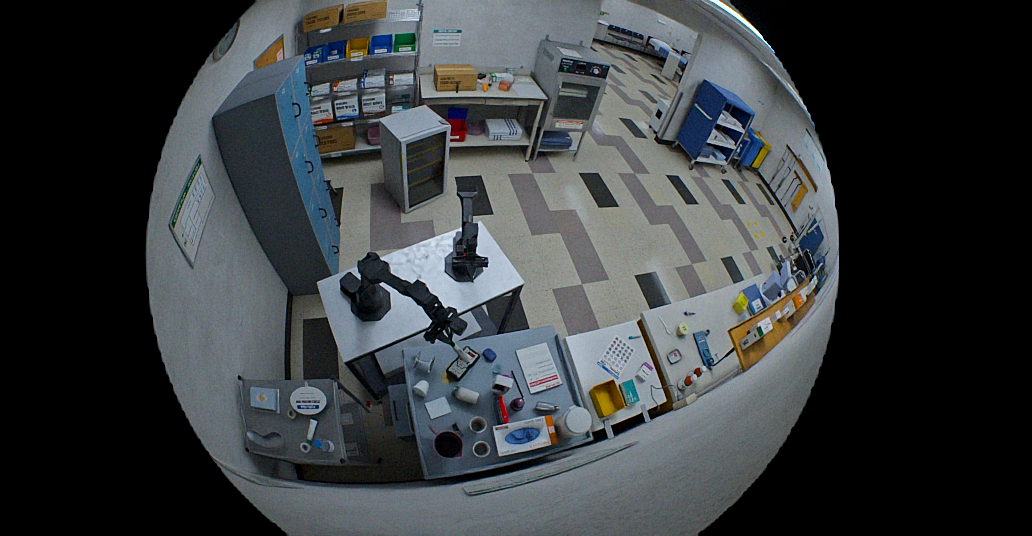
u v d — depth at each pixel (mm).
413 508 448
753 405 287
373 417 2046
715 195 4358
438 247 1824
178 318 788
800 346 395
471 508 388
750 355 1136
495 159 3895
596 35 8600
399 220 3133
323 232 2234
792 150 4069
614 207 3699
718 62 3546
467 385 1312
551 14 2927
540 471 752
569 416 1121
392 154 2782
